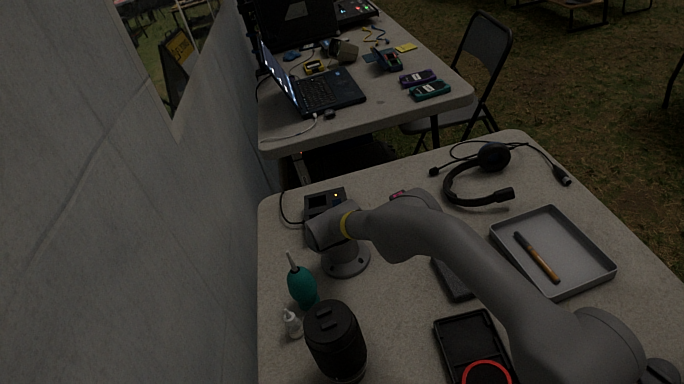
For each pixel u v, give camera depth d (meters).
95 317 0.450
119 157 0.607
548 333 0.271
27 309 0.349
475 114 1.675
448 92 1.353
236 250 1.087
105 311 0.472
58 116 0.481
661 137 2.035
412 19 4.510
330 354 0.548
